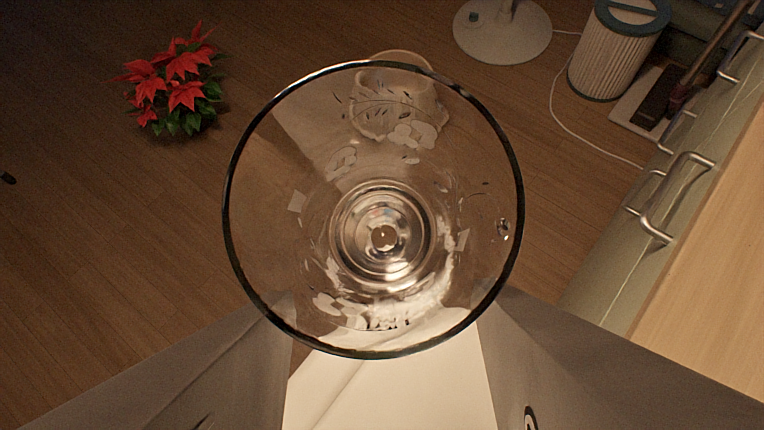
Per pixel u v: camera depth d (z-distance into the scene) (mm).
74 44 1788
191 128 1441
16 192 1498
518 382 87
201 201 1440
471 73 1602
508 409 96
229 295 1299
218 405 74
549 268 1277
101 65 1729
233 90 1634
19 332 1288
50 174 1521
